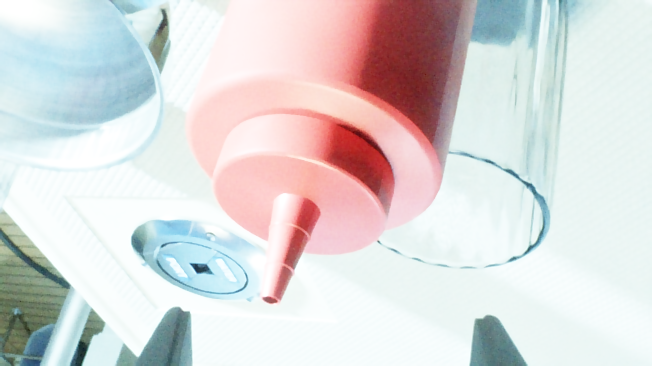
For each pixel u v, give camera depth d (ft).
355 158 0.638
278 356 2.248
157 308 2.199
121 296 2.184
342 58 0.631
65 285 9.666
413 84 0.649
